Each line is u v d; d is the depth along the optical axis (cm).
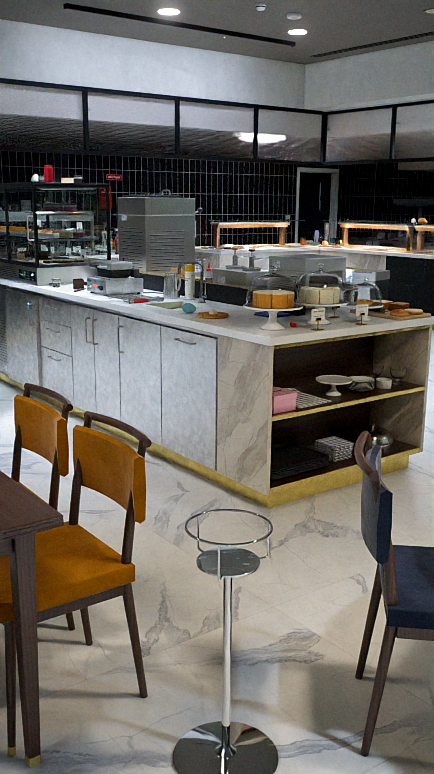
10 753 219.2
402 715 239.1
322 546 355.7
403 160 957.8
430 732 231.6
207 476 439.4
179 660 266.5
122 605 302.3
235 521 382.4
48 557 236.0
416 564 233.8
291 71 1004.9
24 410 291.3
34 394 620.0
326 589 316.3
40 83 811.2
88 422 254.9
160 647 274.2
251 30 816.0
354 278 920.1
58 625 287.7
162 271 581.2
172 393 446.1
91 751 222.2
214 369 410.1
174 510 395.2
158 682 254.3
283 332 382.5
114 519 383.4
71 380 549.4
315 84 1006.4
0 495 209.9
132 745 224.8
